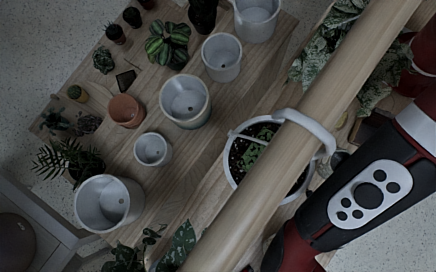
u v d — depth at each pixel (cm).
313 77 56.5
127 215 70.3
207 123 85.6
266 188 19.7
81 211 72.9
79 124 114.4
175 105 86.0
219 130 86.2
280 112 21.3
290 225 43.0
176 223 88.1
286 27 88.4
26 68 178.0
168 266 42.1
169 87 78.0
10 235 79.1
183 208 88.6
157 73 109.7
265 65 87.1
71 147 84.8
